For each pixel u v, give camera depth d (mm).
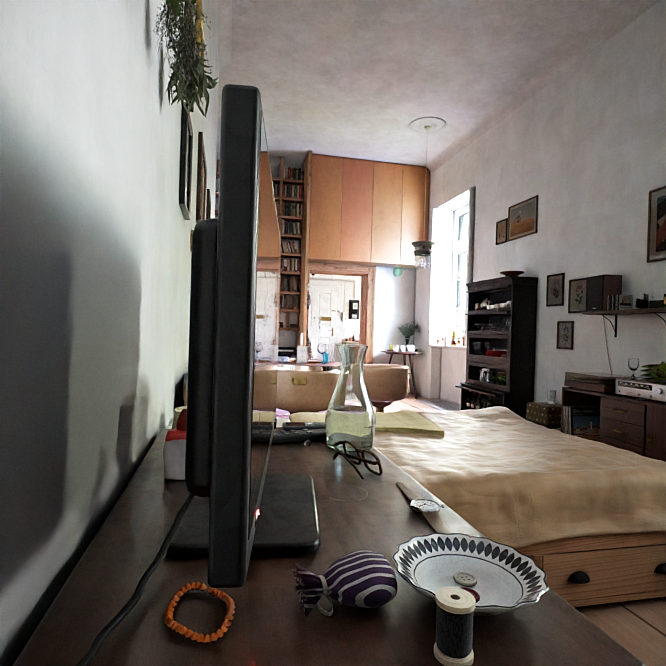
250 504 331
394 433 2433
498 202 5753
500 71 4892
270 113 5998
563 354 4570
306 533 502
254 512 374
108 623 339
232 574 314
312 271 7983
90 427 536
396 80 5126
